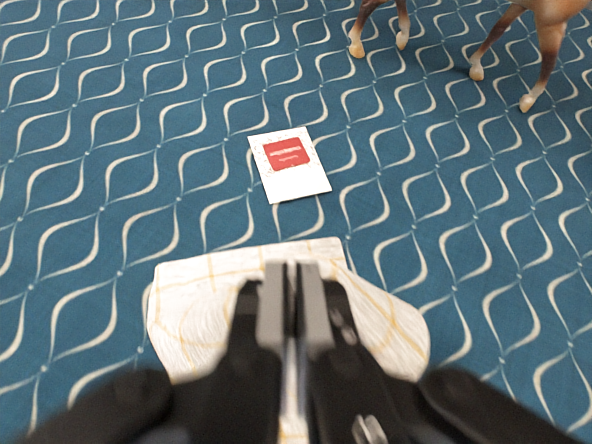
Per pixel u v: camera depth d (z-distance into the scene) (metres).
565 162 0.289
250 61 0.308
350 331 0.082
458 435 0.057
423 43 0.341
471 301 0.228
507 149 0.289
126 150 0.255
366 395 0.061
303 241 0.234
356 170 0.266
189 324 0.153
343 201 0.253
